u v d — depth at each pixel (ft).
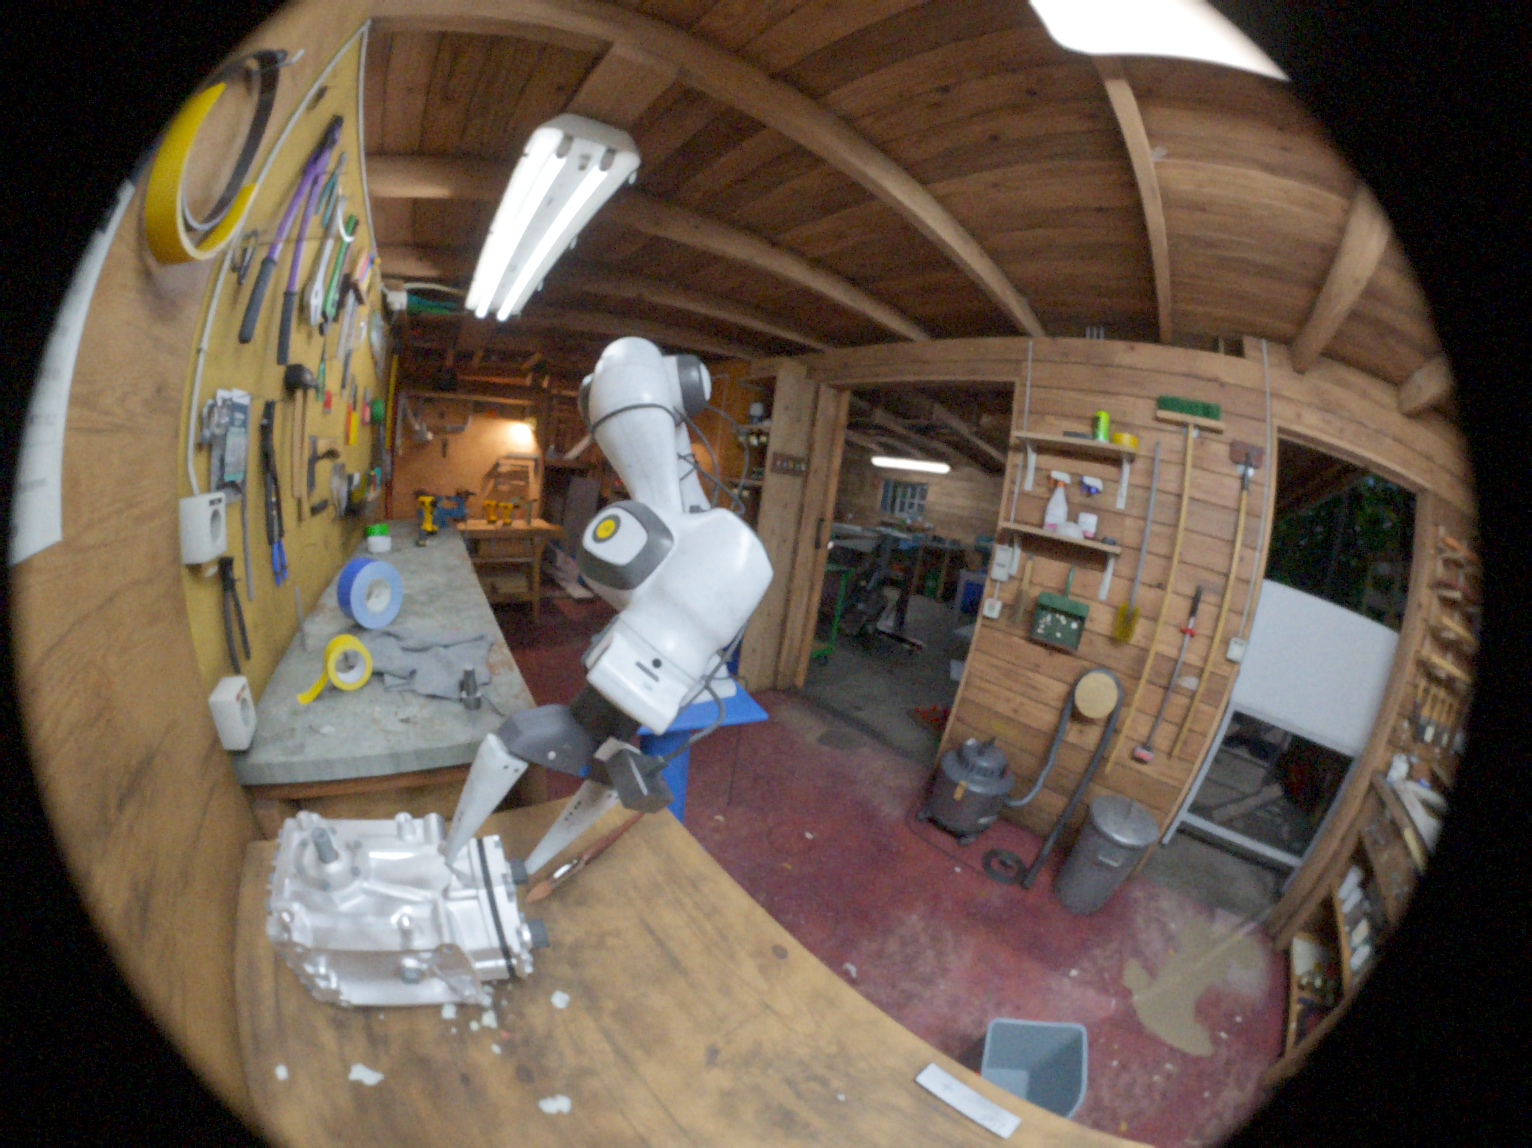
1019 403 5.489
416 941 0.645
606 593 1.267
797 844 5.226
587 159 1.960
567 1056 0.700
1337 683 2.196
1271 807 4.247
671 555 1.185
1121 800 3.957
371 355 4.068
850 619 13.596
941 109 1.773
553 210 2.621
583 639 11.080
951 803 5.272
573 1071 0.656
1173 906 3.168
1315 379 1.806
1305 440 2.257
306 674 1.690
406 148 1.786
